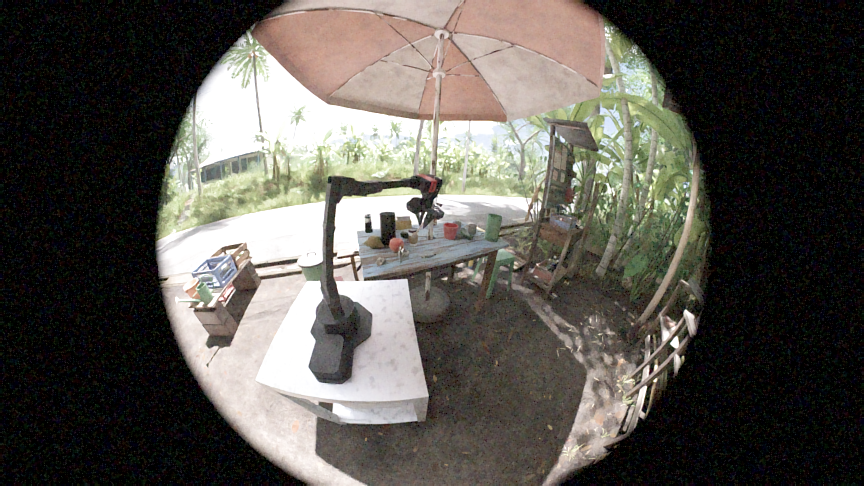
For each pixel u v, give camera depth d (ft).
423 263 2.632
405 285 2.109
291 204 18.552
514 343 3.337
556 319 3.889
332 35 1.096
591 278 5.611
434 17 1.288
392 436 1.358
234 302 2.772
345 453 0.838
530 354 2.950
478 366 2.834
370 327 1.376
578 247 5.620
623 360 1.742
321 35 0.972
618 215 4.550
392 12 1.029
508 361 2.872
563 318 3.871
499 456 0.940
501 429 1.441
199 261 3.173
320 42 1.117
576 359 2.451
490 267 3.860
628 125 2.825
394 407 1.657
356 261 6.442
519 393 2.082
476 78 3.215
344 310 1.261
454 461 0.963
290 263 5.813
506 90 3.231
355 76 2.720
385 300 1.804
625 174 3.812
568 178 5.059
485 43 1.864
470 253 3.060
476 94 3.868
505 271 6.667
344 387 0.786
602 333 2.883
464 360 3.001
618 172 4.296
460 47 2.226
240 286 3.340
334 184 0.958
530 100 3.104
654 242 2.804
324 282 1.100
